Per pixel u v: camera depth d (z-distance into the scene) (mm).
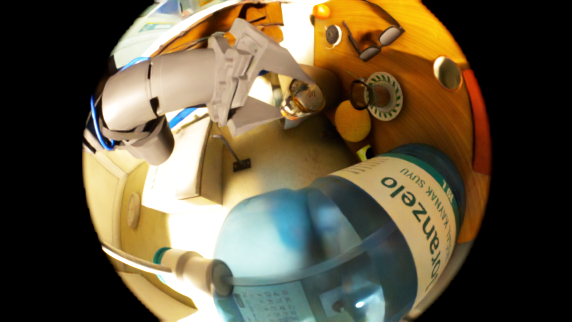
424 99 87
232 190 354
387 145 219
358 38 152
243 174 384
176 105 60
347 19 130
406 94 123
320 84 286
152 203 198
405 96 127
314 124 494
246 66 60
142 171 426
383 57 128
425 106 91
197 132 336
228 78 63
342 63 260
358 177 94
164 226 257
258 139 465
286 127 359
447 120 51
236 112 125
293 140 450
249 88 75
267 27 231
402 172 74
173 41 99
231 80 61
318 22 226
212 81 68
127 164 364
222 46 52
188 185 227
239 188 357
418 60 58
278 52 54
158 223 257
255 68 59
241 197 340
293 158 407
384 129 216
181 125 470
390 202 56
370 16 73
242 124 124
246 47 56
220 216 306
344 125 284
